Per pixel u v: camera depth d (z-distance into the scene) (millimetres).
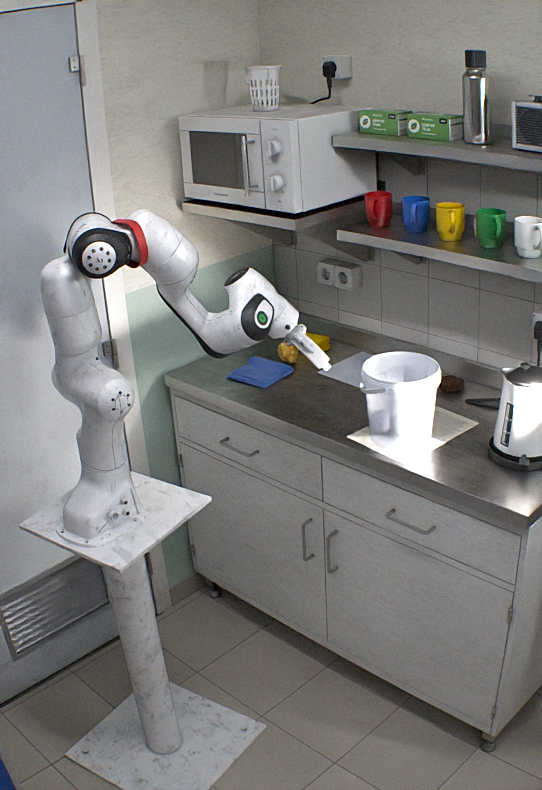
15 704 2499
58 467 2449
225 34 2445
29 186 2124
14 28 1934
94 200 2283
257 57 2567
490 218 2031
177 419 2681
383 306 2605
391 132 2150
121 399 1738
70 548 1840
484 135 1966
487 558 1936
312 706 2469
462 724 2335
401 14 2144
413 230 2227
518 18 1898
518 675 2091
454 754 2227
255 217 2288
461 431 2162
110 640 2796
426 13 2086
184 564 2962
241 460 2509
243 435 2458
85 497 1864
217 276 2714
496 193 2163
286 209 2204
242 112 2334
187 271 1726
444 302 2429
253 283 1867
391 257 2511
